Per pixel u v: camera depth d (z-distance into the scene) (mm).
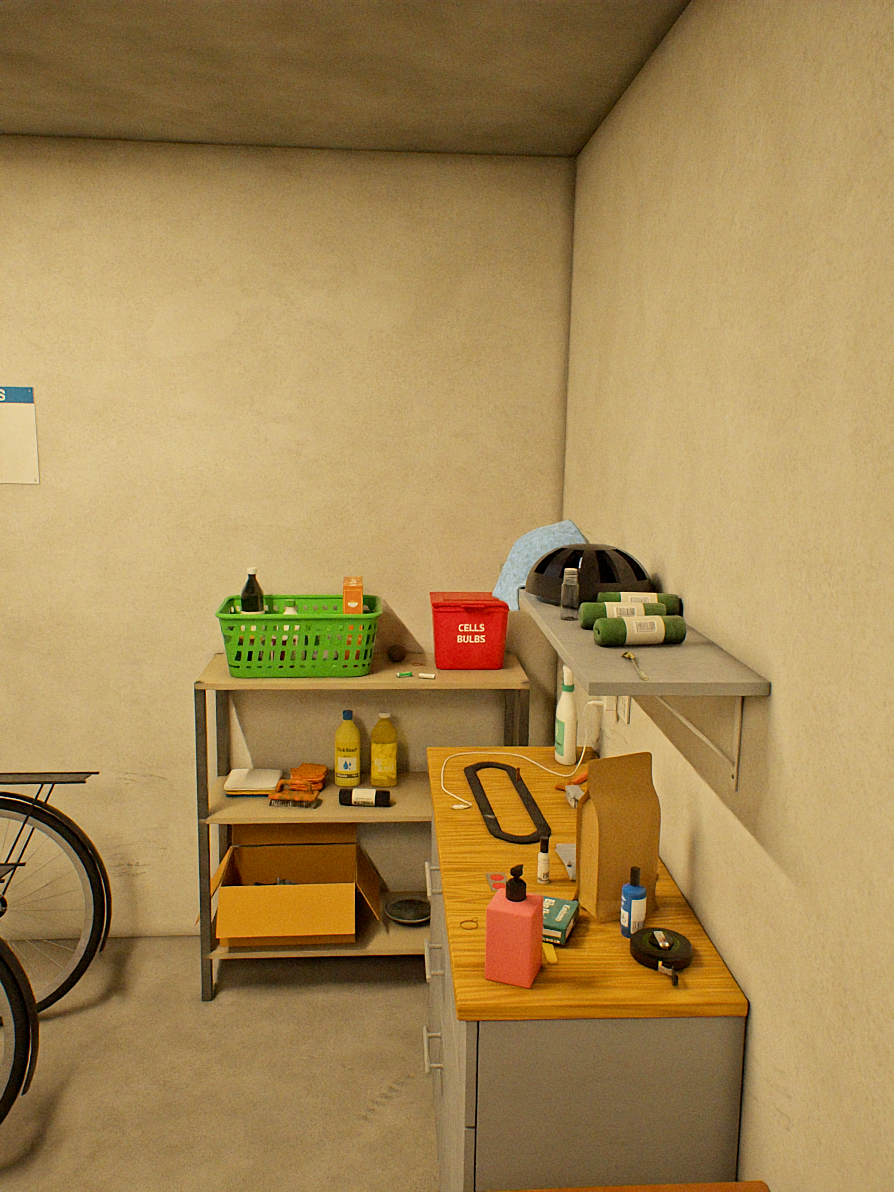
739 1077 1621
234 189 3054
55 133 2956
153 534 3226
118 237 3058
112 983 3191
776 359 1494
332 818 3018
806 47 1407
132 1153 2478
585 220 2946
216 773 3385
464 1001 1568
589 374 2869
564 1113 1613
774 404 1500
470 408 3216
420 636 3342
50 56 2317
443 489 3258
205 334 3124
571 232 3137
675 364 2014
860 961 1228
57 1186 2377
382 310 3144
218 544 3245
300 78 2415
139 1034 2936
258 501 3228
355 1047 2885
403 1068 2798
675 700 2000
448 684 2964
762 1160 1549
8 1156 2470
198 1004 3083
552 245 3141
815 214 1367
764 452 1537
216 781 3287
